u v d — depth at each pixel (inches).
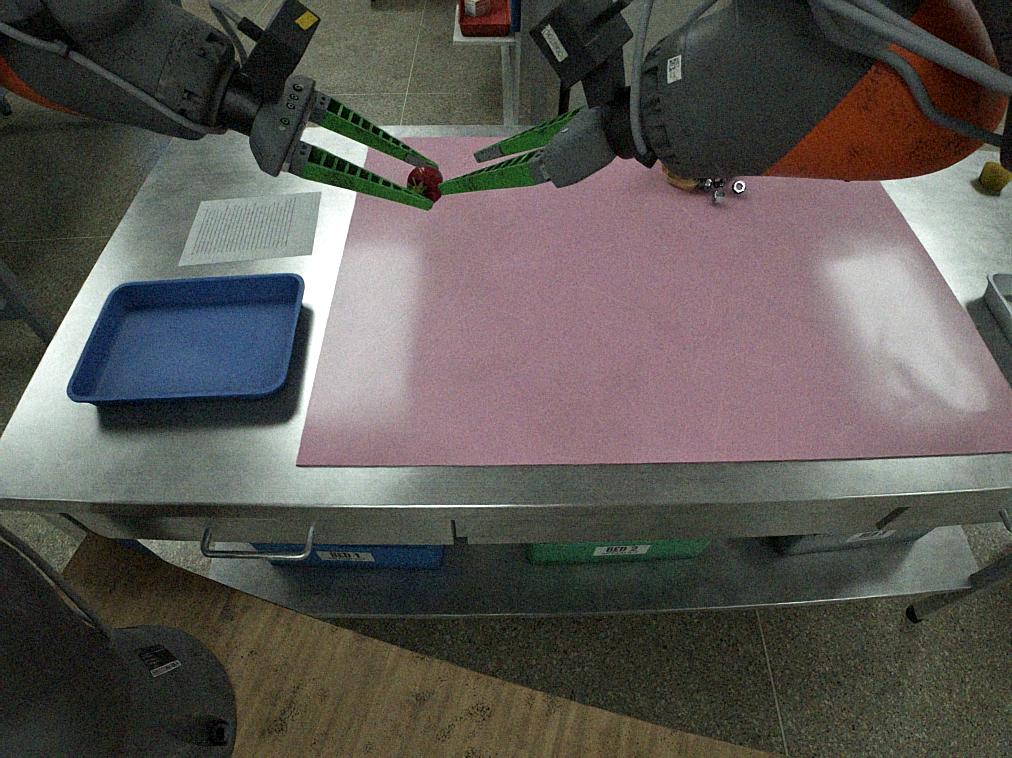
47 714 13.81
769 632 54.14
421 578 46.87
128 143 105.16
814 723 49.03
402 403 28.21
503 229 36.11
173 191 38.71
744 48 11.80
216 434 27.12
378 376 29.17
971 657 51.86
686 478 26.07
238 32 135.63
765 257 35.02
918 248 36.06
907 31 7.83
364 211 37.08
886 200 39.16
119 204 93.51
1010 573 42.21
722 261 34.69
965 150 10.86
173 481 25.58
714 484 25.89
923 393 28.91
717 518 28.86
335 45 129.74
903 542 48.64
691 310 32.18
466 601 45.80
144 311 31.71
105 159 101.99
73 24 14.04
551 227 36.29
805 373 29.62
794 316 32.06
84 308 32.01
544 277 33.57
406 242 35.28
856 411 28.20
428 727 23.12
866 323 31.85
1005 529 60.07
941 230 37.53
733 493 25.62
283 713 23.26
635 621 54.95
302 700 23.60
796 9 10.49
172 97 16.86
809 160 12.48
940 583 46.28
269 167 18.52
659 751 22.58
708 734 48.79
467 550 48.36
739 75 12.07
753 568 47.47
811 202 38.62
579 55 14.31
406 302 32.25
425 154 41.08
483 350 30.26
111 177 98.38
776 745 48.04
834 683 51.08
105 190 96.03
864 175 12.29
